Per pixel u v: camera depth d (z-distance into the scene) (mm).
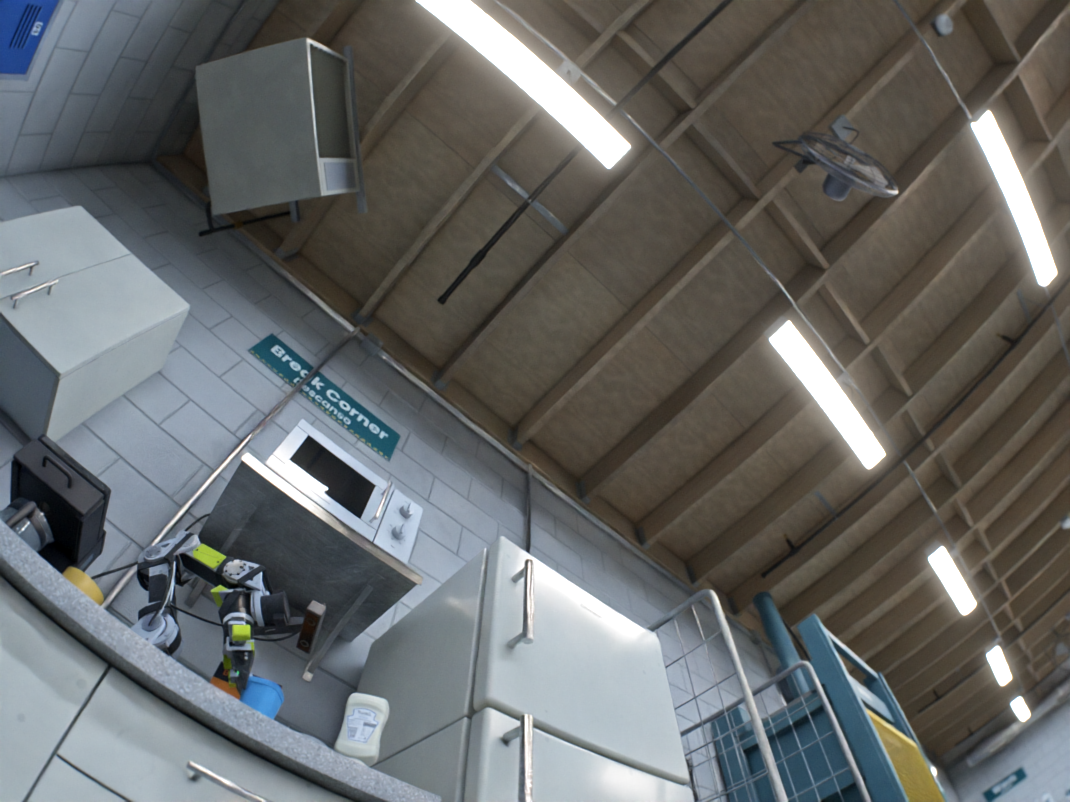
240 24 2150
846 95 2463
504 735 752
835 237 2834
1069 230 2615
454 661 971
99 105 1673
